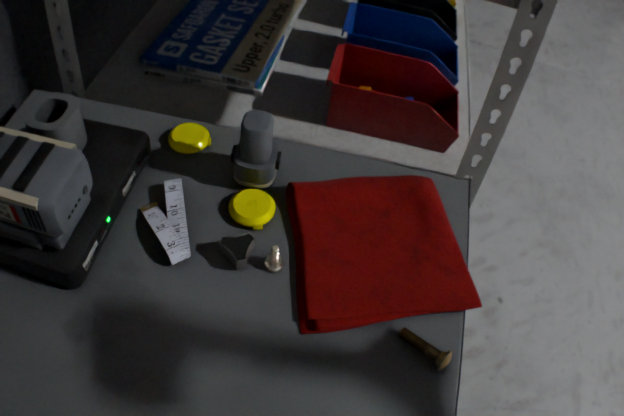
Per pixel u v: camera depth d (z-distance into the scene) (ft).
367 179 2.022
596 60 8.530
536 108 7.340
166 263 1.770
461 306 1.713
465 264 1.842
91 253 1.687
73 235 1.674
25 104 2.233
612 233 5.890
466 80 2.980
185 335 1.607
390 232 1.901
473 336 4.914
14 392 1.406
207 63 2.729
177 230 1.804
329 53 3.023
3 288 1.634
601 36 9.194
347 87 2.419
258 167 1.911
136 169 1.936
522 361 4.747
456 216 2.001
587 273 5.475
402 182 2.020
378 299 1.708
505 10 9.248
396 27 2.986
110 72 2.783
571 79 7.985
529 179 6.366
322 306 1.680
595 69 8.317
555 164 6.594
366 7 2.938
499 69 1.871
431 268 1.813
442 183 2.106
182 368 1.534
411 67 2.649
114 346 1.555
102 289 1.681
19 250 1.613
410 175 2.060
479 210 5.967
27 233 1.562
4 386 1.413
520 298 5.223
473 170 2.258
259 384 1.524
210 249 1.823
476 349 4.822
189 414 1.442
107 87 2.699
